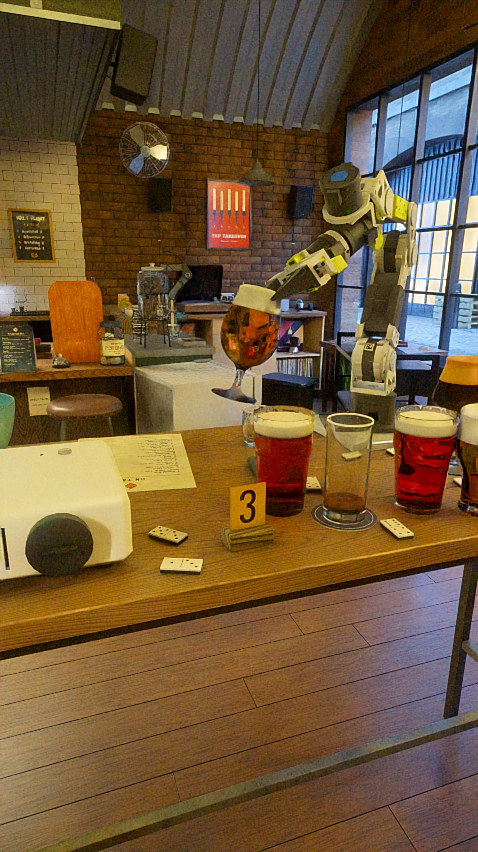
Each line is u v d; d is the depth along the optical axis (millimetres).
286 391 4183
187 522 768
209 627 2112
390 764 1548
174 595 607
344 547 704
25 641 563
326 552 692
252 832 1362
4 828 1369
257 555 683
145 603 597
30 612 569
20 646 563
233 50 4620
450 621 2165
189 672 1881
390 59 4460
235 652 1978
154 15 4228
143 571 645
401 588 2380
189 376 2489
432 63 4015
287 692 1798
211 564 661
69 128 3855
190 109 4934
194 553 686
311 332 5727
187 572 638
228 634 2073
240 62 4690
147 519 776
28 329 2522
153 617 606
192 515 789
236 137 5185
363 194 863
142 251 5189
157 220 5157
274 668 1903
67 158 4772
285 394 4195
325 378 4444
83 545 594
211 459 1016
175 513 795
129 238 5119
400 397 3877
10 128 3891
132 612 595
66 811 1410
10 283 4895
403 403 3721
